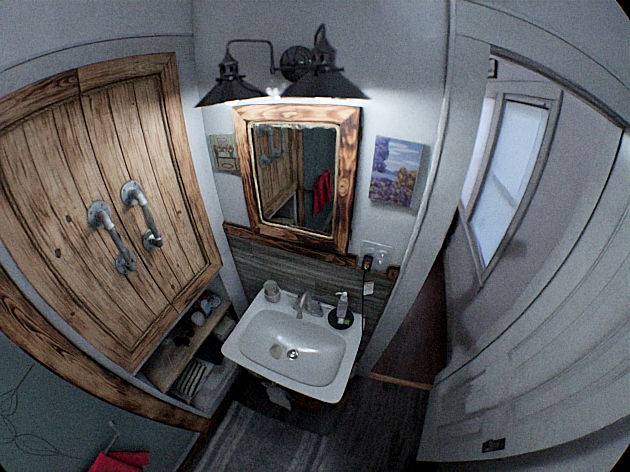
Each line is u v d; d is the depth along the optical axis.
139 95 0.452
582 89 0.190
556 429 0.190
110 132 0.411
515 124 1.076
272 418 1.252
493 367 0.721
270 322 1.089
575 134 0.459
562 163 0.589
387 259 0.792
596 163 0.308
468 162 0.483
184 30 0.498
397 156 0.563
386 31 0.387
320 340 1.016
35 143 0.215
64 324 0.351
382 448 1.032
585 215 0.376
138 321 0.615
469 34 0.294
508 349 0.665
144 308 0.641
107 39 0.283
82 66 0.247
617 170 0.195
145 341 0.631
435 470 0.761
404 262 0.752
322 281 1.001
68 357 0.335
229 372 1.375
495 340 0.842
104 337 0.462
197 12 0.476
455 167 0.508
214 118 0.732
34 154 0.221
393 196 0.637
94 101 0.331
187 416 0.895
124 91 0.402
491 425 0.506
